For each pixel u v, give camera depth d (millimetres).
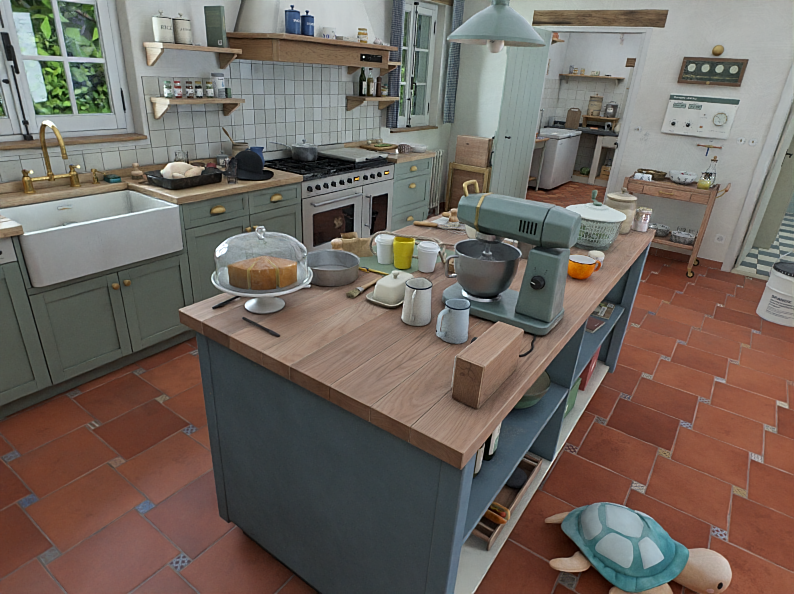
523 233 1385
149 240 2565
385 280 1569
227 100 3212
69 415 2367
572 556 1717
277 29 3126
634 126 4881
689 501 2099
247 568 1707
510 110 4815
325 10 3444
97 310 2488
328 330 1387
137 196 2838
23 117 2579
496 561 1788
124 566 1686
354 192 3868
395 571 1278
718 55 4314
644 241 2357
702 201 4328
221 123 3450
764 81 4207
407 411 1079
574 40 8332
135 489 1988
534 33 1615
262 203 3164
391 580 1301
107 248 2399
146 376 2692
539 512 2002
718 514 2043
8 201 2432
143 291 2664
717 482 2210
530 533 1907
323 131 4279
